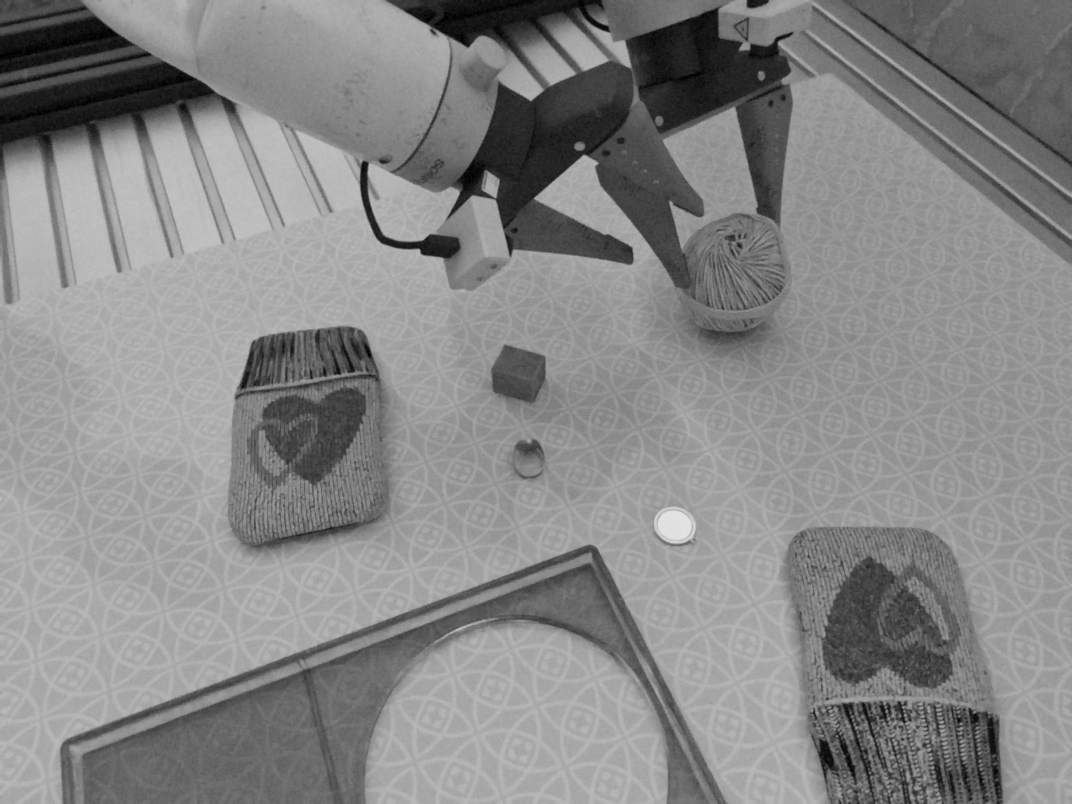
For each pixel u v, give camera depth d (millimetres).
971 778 394
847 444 533
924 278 626
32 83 725
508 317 603
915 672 422
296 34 368
